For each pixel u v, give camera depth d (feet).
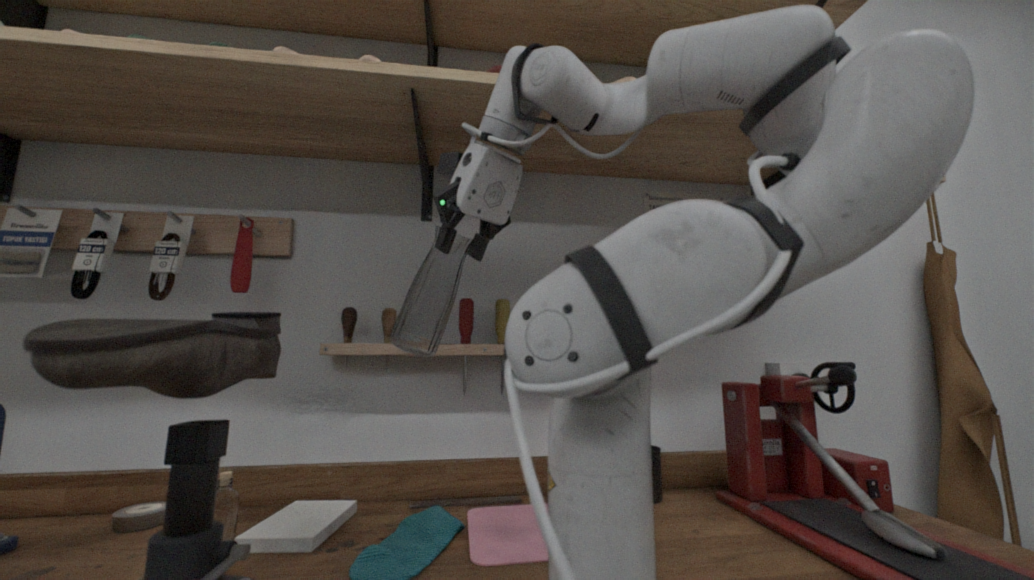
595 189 3.226
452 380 2.857
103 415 2.538
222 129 2.575
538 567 1.775
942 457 3.028
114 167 2.762
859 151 0.949
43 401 2.505
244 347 1.586
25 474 2.391
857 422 3.236
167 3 2.822
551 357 0.972
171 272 2.448
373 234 2.934
